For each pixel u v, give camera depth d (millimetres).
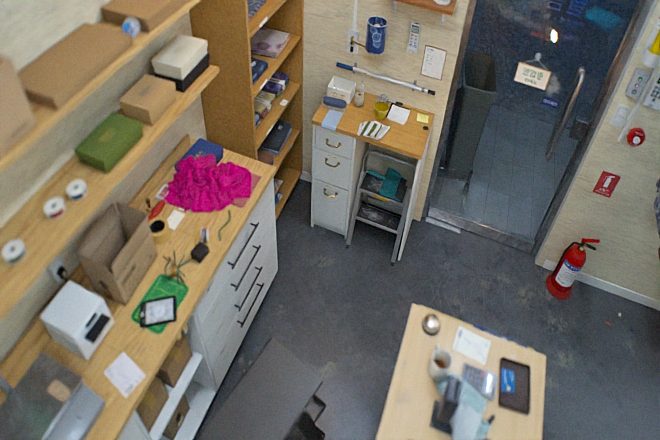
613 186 2724
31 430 1476
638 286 3074
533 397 1734
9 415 1501
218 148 2511
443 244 3420
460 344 1872
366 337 2908
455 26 2566
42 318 1690
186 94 2083
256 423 1818
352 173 2999
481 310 3067
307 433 2033
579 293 3184
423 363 1814
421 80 2855
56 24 1561
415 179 2822
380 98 2943
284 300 3053
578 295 3172
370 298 3094
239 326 2635
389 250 3361
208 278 2048
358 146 2962
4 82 1182
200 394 2506
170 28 2199
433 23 2608
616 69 2377
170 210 2292
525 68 2599
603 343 2931
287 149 3304
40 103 1384
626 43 2292
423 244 3411
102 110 1900
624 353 2887
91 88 1475
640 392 2714
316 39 2978
